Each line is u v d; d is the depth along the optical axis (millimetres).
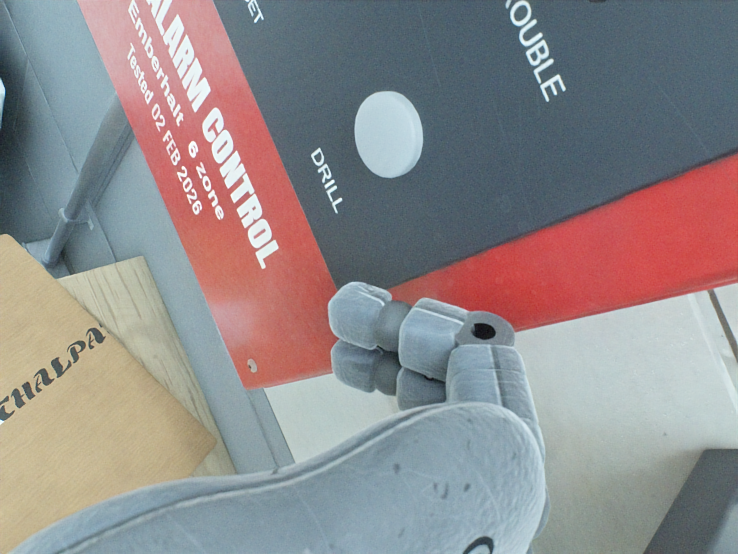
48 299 518
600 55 118
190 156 269
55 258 801
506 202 146
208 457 574
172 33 244
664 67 110
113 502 70
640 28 111
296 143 202
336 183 193
